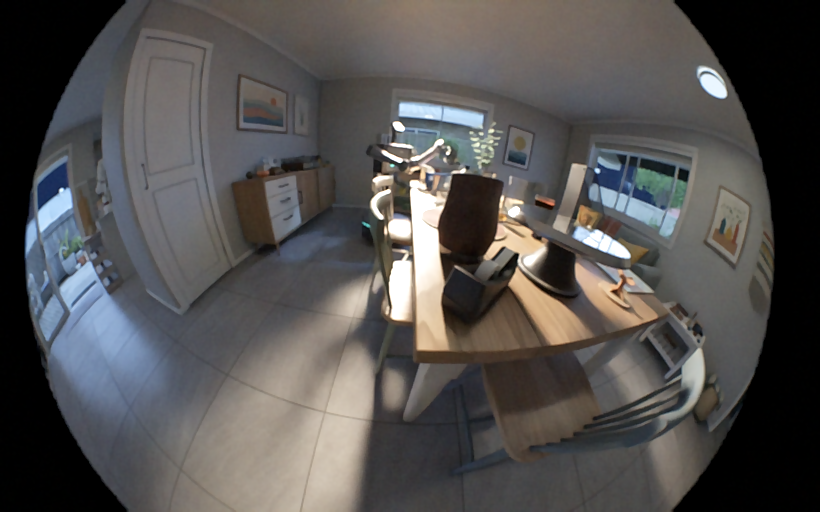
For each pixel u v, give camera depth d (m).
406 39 1.193
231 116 0.970
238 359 0.699
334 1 0.565
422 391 0.354
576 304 0.258
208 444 0.272
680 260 0.558
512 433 0.266
